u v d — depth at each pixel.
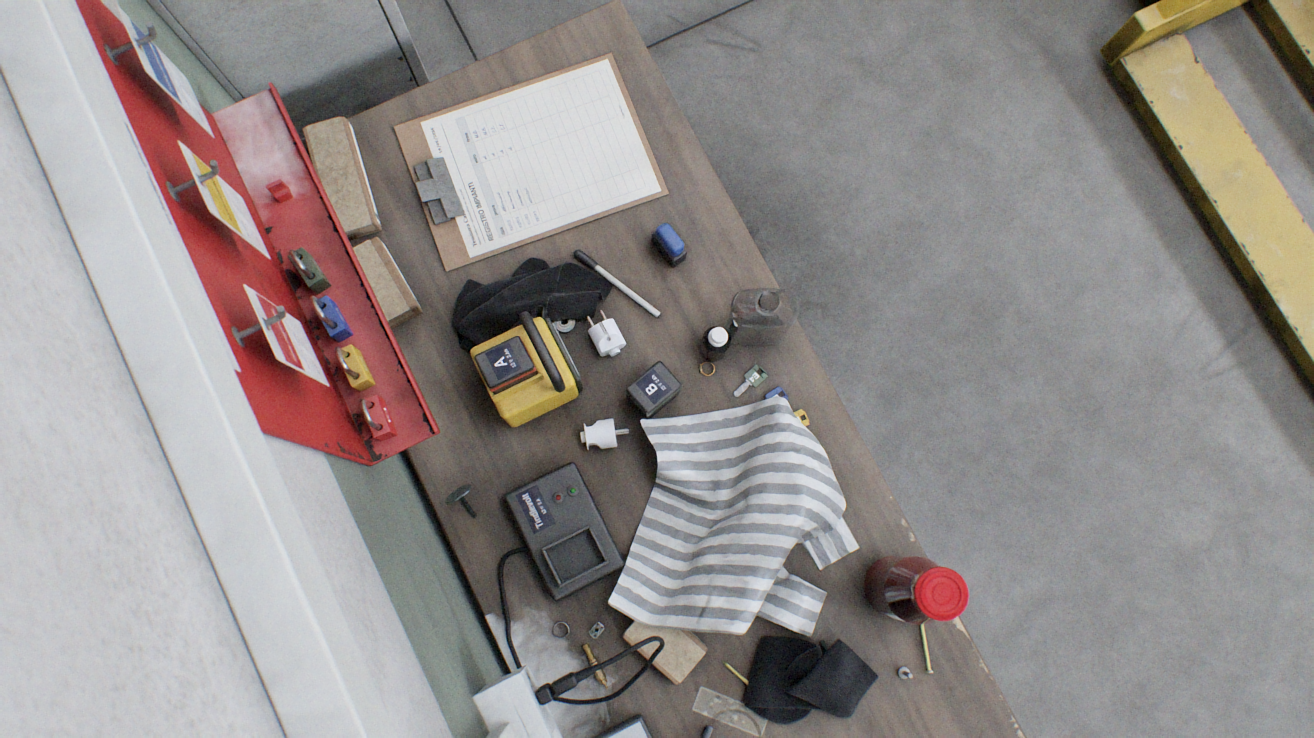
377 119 1.478
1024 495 2.282
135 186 0.665
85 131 0.648
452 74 1.492
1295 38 2.401
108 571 0.481
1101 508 2.279
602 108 1.481
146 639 0.485
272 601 0.596
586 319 1.427
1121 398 2.325
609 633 1.349
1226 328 2.357
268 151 1.229
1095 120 2.448
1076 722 2.195
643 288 1.435
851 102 2.451
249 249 1.079
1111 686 2.209
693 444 1.381
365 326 1.191
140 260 0.633
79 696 0.411
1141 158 2.432
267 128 1.235
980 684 1.342
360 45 1.513
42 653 0.401
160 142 0.936
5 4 0.663
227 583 0.598
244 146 1.230
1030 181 2.418
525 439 1.395
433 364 1.413
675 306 1.431
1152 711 2.200
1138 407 2.321
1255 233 2.311
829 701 1.309
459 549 1.367
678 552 1.363
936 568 1.150
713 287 1.437
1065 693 2.205
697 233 1.451
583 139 1.472
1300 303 2.282
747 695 1.322
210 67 1.397
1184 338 2.352
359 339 1.189
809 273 2.372
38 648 0.400
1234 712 2.201
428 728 0.879
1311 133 2.447
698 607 1.278
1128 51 2.363
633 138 1.473
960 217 2.400
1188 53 2.391
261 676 0.589
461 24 2.478
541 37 1.504
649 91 1.490
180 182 0.936
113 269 0.632
